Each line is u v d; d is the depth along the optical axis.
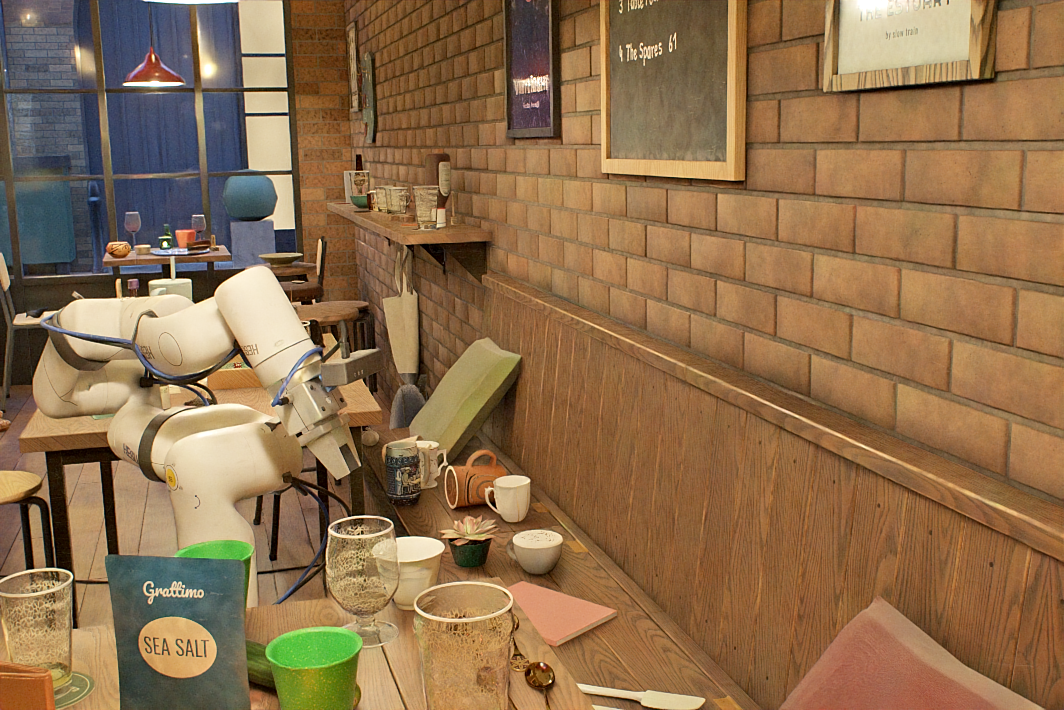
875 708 1.283
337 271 6.924
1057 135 1.207
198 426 1.551
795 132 1.736
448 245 3.671
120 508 4.277
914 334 1.477
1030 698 1.205
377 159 5.825
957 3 1.334
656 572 2.165
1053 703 1.174
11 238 6.414
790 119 1.748
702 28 2.002
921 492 1.378
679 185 2.183
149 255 6.031
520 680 1.191
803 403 1.734
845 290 1.630
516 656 1.231
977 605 1.292
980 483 1.321
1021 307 1.279
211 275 6.736
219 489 1.446
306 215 6.820
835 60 1.587
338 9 6.672
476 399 3.103
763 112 1.829
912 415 1.493
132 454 1.558
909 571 1.415
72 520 4.148
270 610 1.383
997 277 1.322
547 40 2.878
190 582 1.044
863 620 1.414
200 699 1.060
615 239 2.528
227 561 1.037
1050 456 1.250
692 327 2.156
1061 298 1.218
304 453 4.993
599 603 2.156
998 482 1.323
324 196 6.829
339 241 6.897
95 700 1.165
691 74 2.060
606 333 2.437
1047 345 1.243
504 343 3.281
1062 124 1.199
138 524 4.090
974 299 1.356
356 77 6.221
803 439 1.670
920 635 1.362
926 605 1.380
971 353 1.369
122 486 4.556
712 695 1.792
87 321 1.537
